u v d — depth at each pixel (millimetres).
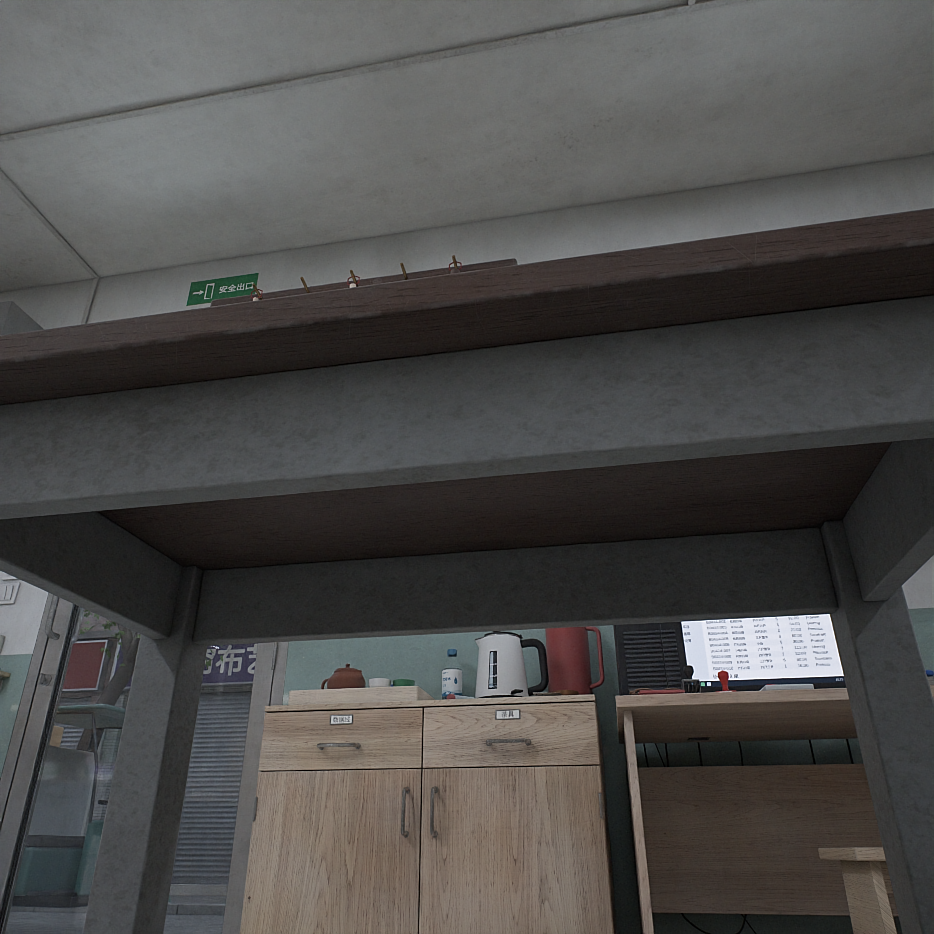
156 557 817
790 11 2505
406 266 3303
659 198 3190
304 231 3397
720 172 3098
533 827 1801
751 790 2043
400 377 492
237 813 2395
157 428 514
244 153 3018
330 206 3265
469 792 1864
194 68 2691
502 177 3123
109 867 731
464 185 3161
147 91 2772
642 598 762
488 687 2119
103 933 705
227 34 2579
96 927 709
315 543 803
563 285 441
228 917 2263
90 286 3654
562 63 2671
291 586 846
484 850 1800
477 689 2154
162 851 754
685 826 2035
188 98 2798
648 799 2082
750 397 436
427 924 1754
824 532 747
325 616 822
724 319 465
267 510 726
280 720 2041
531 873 1758
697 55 2644
